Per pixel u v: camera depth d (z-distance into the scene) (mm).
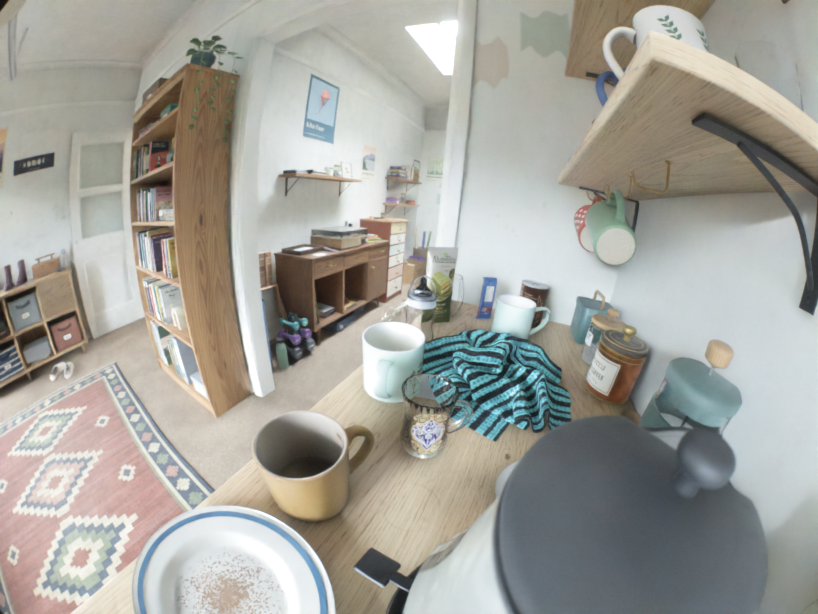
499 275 848
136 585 81
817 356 72
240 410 1417
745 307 187
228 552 163
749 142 84
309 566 167
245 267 1289
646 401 397
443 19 1523
